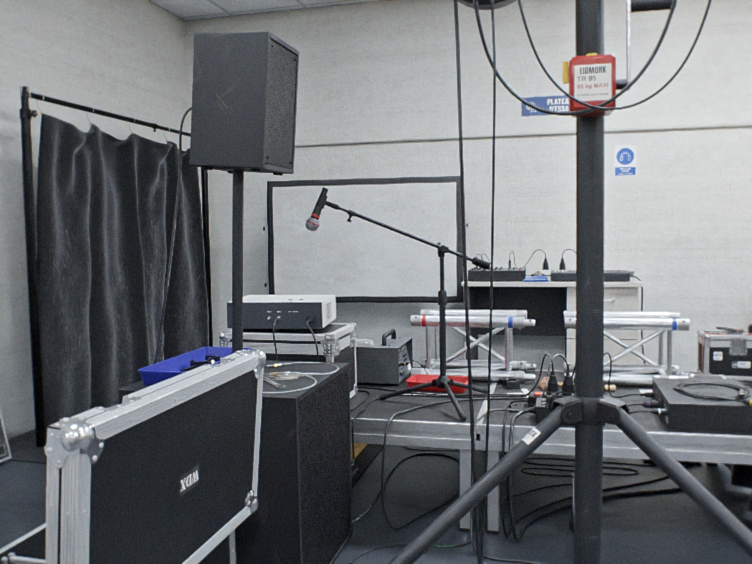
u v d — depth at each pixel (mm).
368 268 4883
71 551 1126
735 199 4646
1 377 3675
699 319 4751
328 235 4912
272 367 2378
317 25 5261
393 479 3050
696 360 4773
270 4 5162
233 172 2201
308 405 2040
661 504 2711
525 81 4924
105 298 4094
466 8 4988
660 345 3159
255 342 2667
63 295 3744
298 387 2067
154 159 4524
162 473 1371
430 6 5048
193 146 2109
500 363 3328
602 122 1484
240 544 2012
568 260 4935
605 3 4760
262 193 5457
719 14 4592
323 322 2672
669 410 2334
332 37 5239
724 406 2291
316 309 2653
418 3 5068
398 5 5104
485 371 3115
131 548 1284
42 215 3598
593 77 1389
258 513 1991
